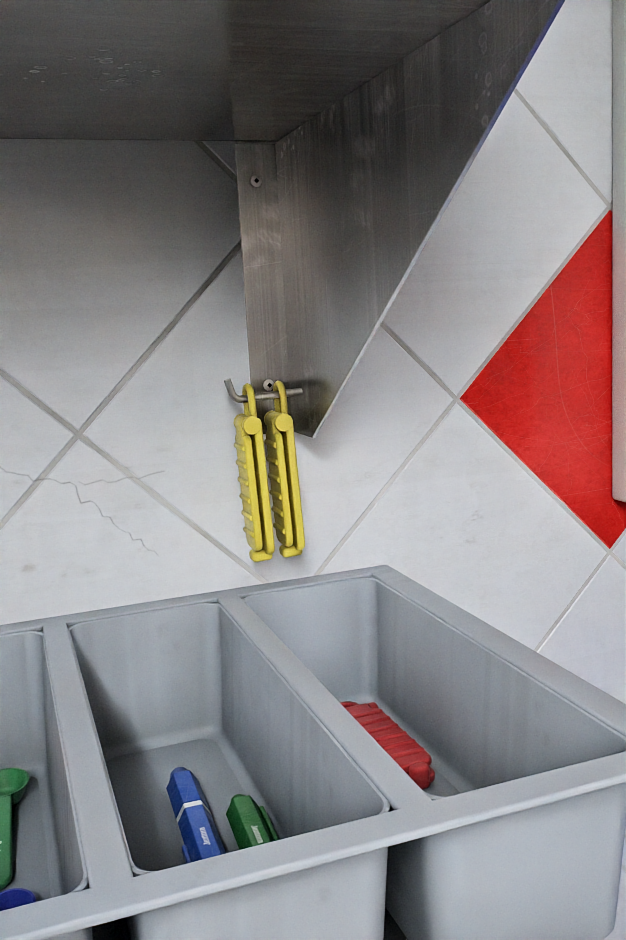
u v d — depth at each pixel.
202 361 0.623
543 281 0.706
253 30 0.374
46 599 0.610
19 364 0.583
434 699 0.562
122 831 0.340
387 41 0.400
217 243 0.615
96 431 0.605
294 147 0.581
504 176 0.682
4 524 0.594
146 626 0.596
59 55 0.394
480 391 0.701
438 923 0.367
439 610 0.561
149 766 0.573
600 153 0.708
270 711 0.498
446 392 0.691
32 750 0.576
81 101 0.476
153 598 0.635
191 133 0.573
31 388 0.587
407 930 0.397
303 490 0.662
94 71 0.422
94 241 0.588
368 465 0.677
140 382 0.611
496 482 0.717
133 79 0.439
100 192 0.585
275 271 0.629
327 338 0.562
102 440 0.607
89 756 0.396
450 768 0.543
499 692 0.487
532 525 0.735
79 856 0.333
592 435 0.742
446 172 0.399
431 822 0.331
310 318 0.587
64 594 0.613
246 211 0.617
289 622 0.629
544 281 0.707
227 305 0.624
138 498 0.621
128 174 0.589
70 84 0.442
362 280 0.500
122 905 0.293
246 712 0.547
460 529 0.712
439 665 0.553
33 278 0.578
